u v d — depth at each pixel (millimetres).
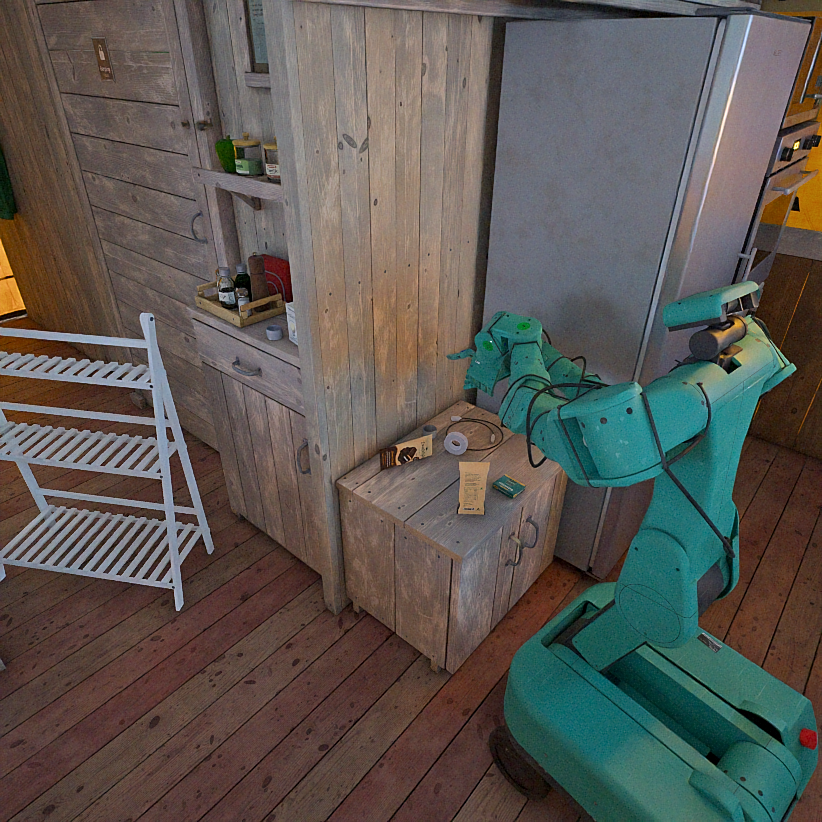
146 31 1802
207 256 2084
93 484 2533
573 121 1477
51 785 1501
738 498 2492
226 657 1820
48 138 2698
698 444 958
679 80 1292
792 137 1854
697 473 1000
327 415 1565
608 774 1179
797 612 1987
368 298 1526
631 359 1632
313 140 1223
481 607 1689
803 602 2023
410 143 1445
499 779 1523
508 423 1151
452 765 1552
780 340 2641
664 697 1402
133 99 2001
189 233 2110
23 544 2064
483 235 1834
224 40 1670
